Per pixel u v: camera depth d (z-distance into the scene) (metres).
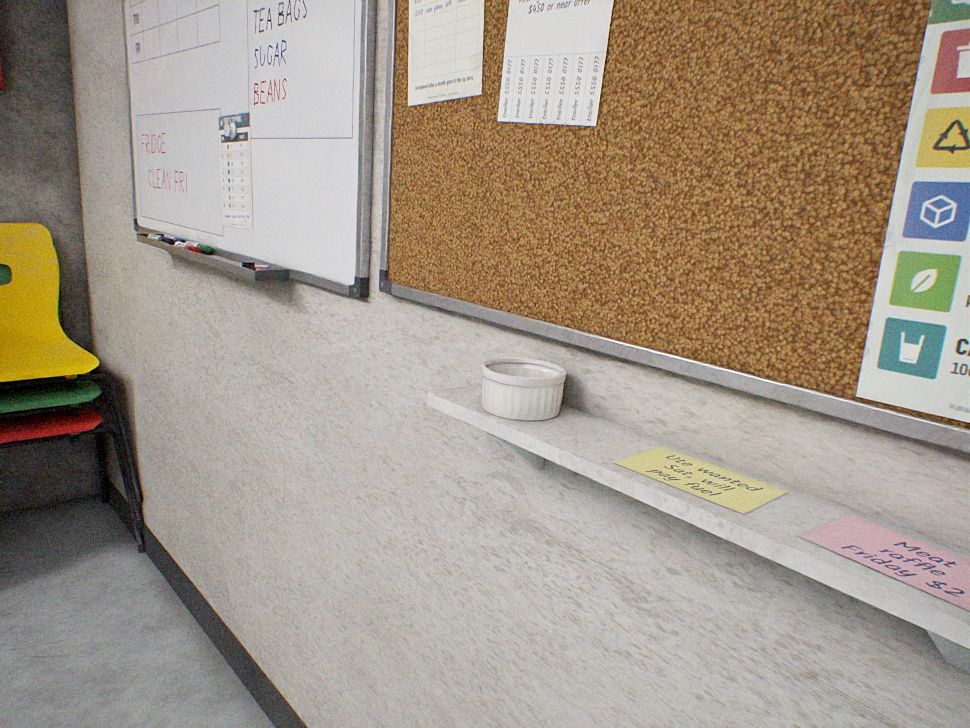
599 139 0.715
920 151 0.503
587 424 0.745
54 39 2.236
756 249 0.603
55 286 2.317
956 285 0.496
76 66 2.235
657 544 0.734
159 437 2.018
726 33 0.602
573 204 0.750
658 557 0.735
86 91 2.182
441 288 0.937
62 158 2.320
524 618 0.906
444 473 1.002
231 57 1.349
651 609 0.749
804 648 0.626
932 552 0.513
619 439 0.706
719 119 0.615
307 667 1.427
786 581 0.631
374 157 1.046
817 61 0.550
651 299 0.689
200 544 1.849
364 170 1.046
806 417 0.601
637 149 0.682
